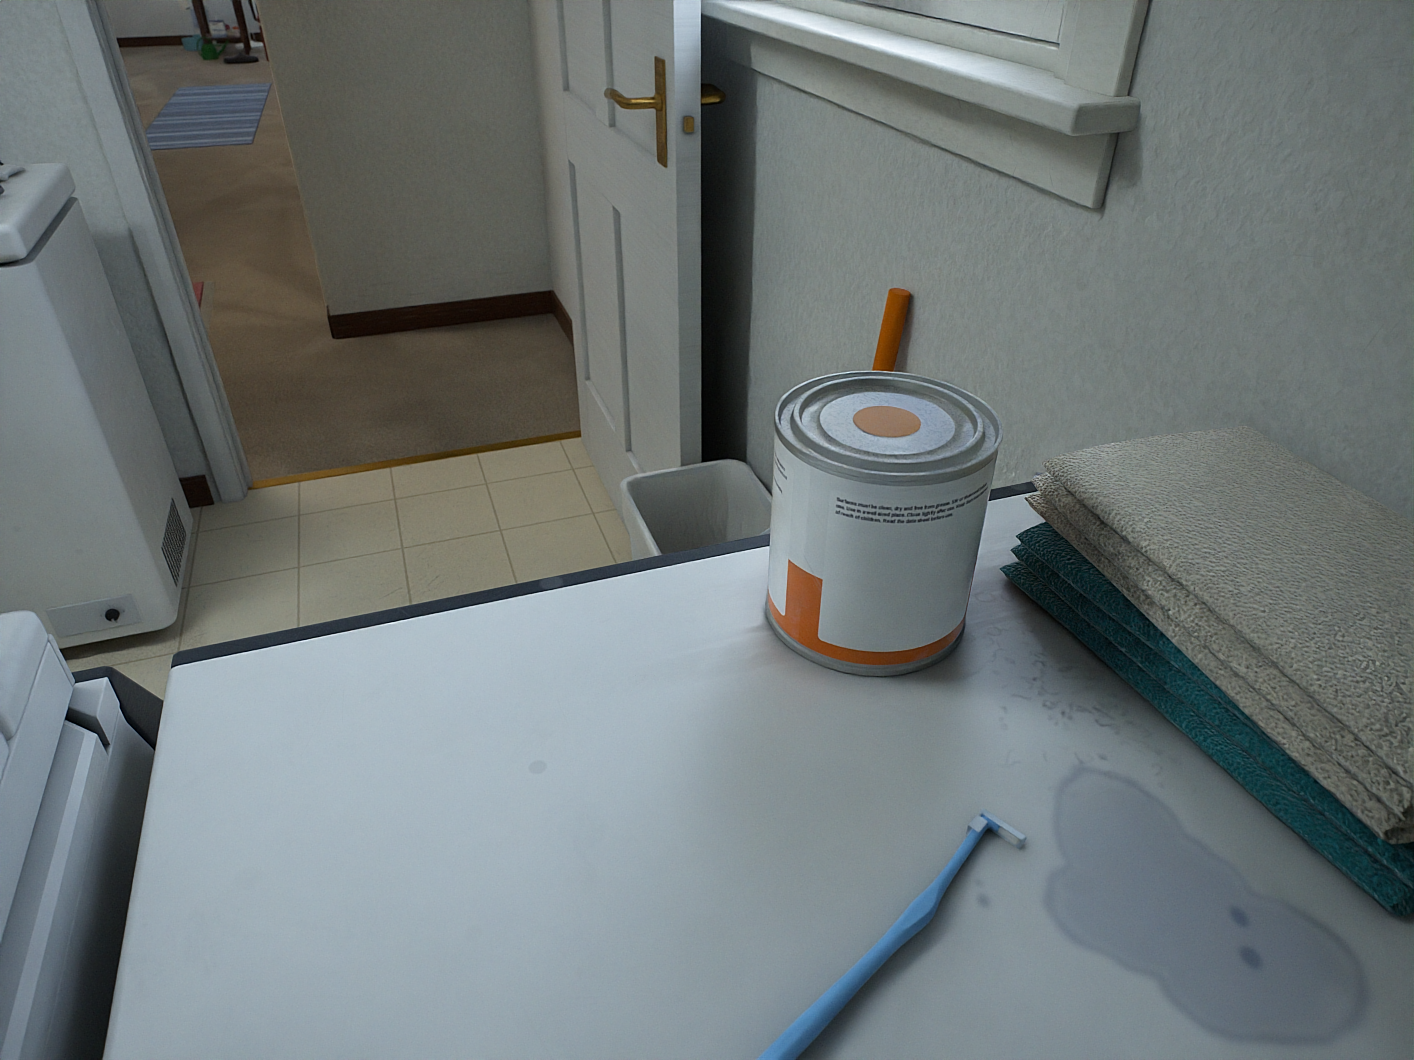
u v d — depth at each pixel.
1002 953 0.355
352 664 0.485
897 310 1.111
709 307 1.815
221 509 2.370
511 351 3.181
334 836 0.397
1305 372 0.649
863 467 0.423
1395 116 0.562
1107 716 0.456
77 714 0.460
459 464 2.558
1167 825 0.403
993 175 0.929
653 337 1.777
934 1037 0.329
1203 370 0.731
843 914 0.368
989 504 0.612
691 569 0.553
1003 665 0.486
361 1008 0.336
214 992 0.341
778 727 0.449
